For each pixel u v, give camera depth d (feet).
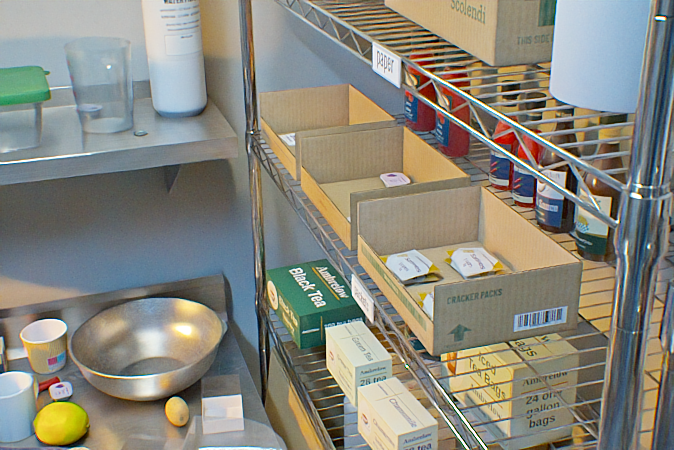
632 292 1.912
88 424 5.282
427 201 3.925
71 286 6.290
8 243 6.045
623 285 1.923
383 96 6.448
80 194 6.062
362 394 4.628
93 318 5.978
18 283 6.170
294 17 6.039
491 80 5.729
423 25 3.361
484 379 4.677
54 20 5.603
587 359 5.079
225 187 6.350
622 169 1.974
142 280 6.431
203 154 5.152
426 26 3.330
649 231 1.844
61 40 5.659
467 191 3.966
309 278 5.866
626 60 2.290
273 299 5.918
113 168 5.029
